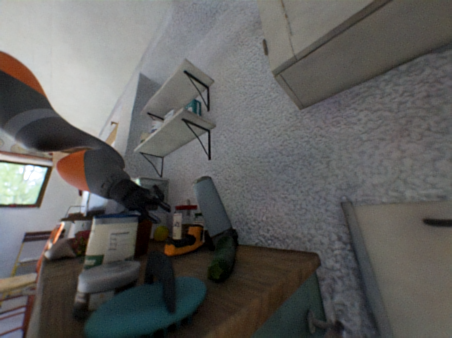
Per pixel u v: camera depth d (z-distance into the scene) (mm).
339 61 355
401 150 345
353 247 367
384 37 309
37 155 2648
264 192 556
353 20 280
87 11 1093
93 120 2277
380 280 310
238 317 170
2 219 2243
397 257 301
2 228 2225
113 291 189
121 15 1123
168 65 1325
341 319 357
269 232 514
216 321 162
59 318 180
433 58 341
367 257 325
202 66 1070
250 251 453
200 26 1064
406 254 294
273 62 374
